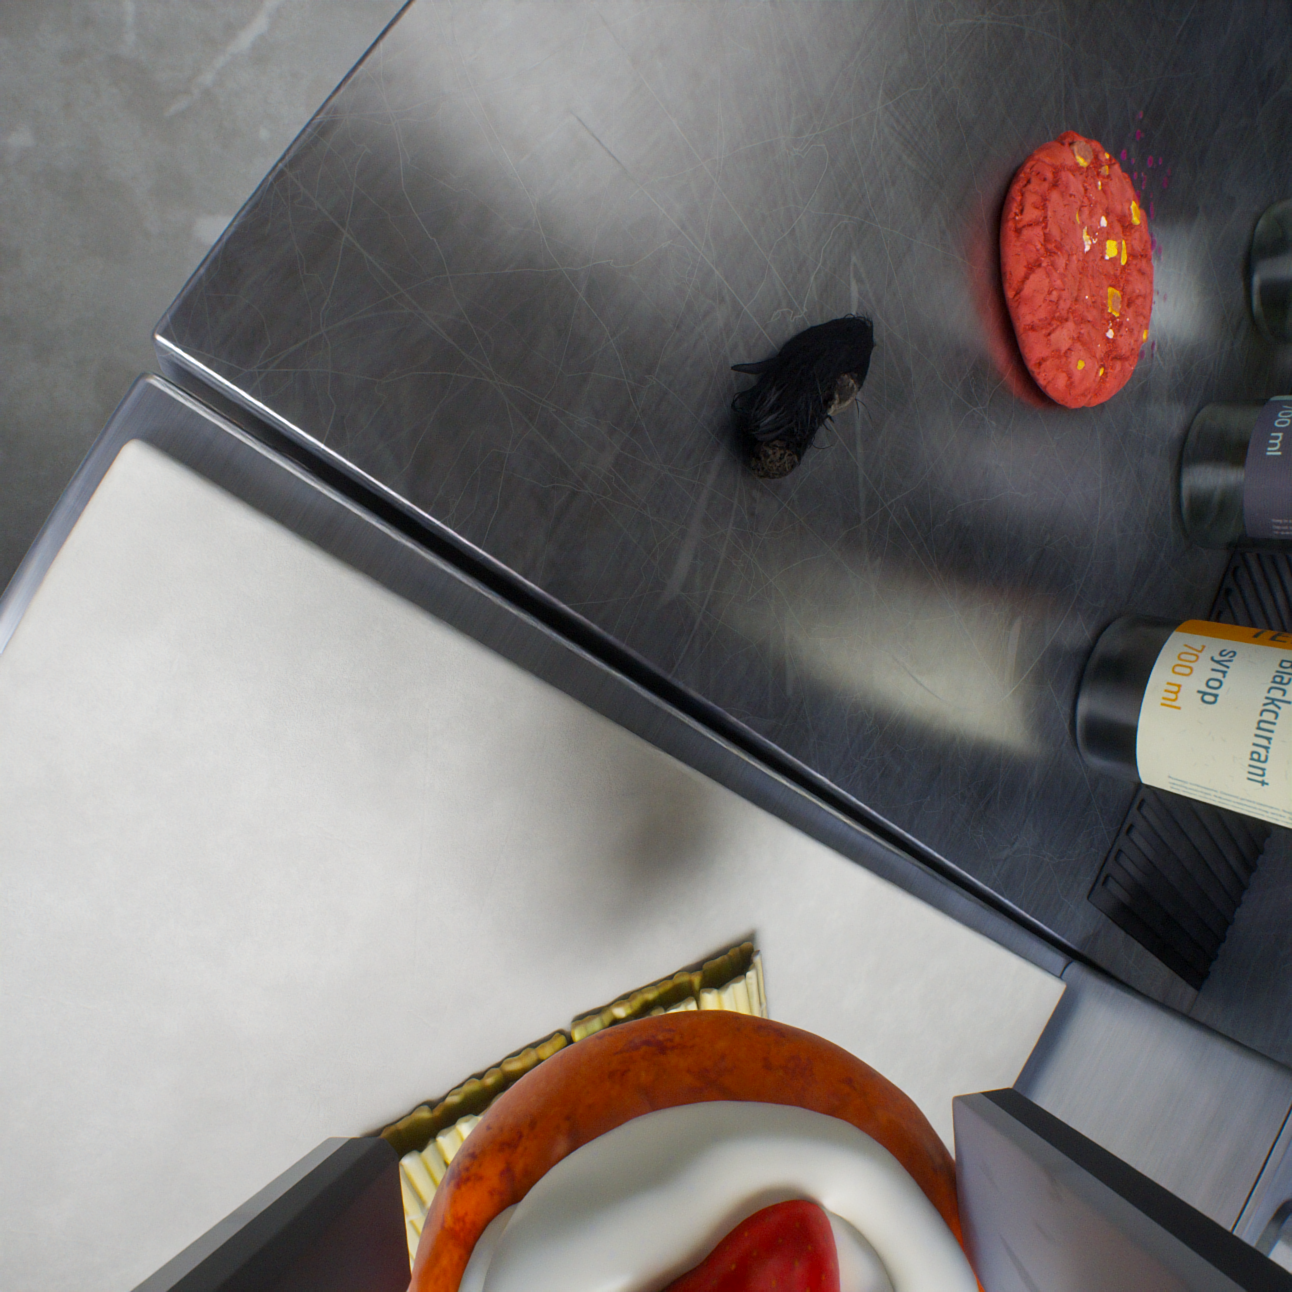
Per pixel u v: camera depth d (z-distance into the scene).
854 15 0.186
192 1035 0.140
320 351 0.141
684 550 0.191
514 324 0.159
